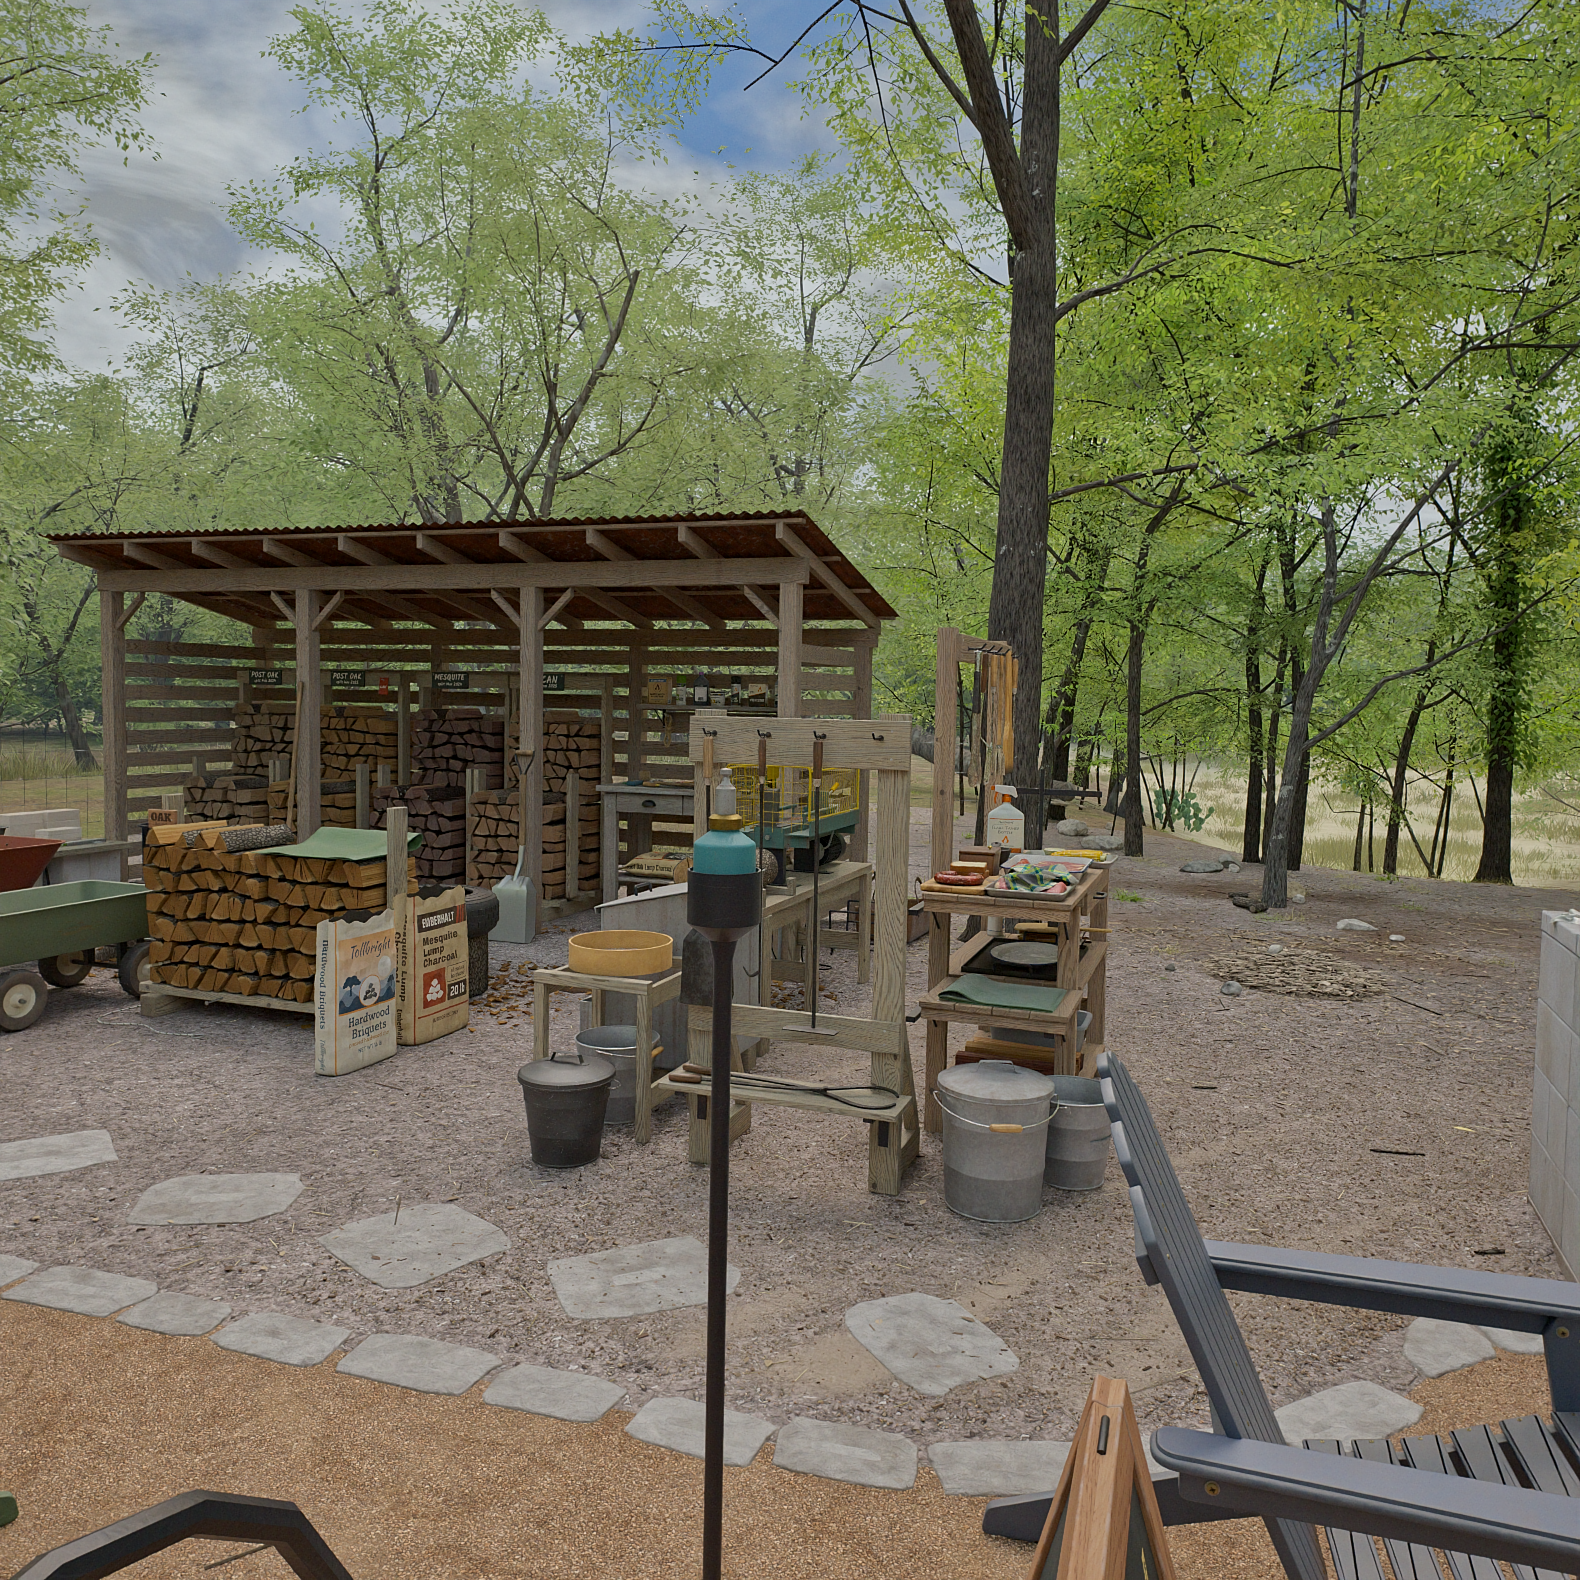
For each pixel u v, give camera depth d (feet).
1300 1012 19.136
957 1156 11.274
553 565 23.283
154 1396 8.249
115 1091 14.360
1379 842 70.264
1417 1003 19.922
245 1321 9.175
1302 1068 16.167
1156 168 34.262
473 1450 7.696
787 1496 7.307
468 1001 17.369
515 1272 10.030
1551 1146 10.991
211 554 25.403
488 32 46.950
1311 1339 9.267
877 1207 11.431
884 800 11.519
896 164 29.041
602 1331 9.132
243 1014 17.789
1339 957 21.585
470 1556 6.773
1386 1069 16.225
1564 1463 5.932
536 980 13.276
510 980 20.023
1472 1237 11.141
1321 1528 7.165
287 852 16.737
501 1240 10.566
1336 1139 13.519
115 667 27.304
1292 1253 6.744
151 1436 7.818
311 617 25.389
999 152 22.104
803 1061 15.956
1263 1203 11.750
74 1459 7.591
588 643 28.109
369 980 15.362
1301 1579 5.064
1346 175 31.927
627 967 13.129
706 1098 12.329
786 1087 11.572
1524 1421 6.303
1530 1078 16.010
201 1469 7.496
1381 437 19.466
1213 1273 6.545
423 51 44.310
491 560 25.009
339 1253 10.294
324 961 14.946
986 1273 10.171
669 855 26.173
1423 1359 8.984
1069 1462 3.481
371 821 26.923
